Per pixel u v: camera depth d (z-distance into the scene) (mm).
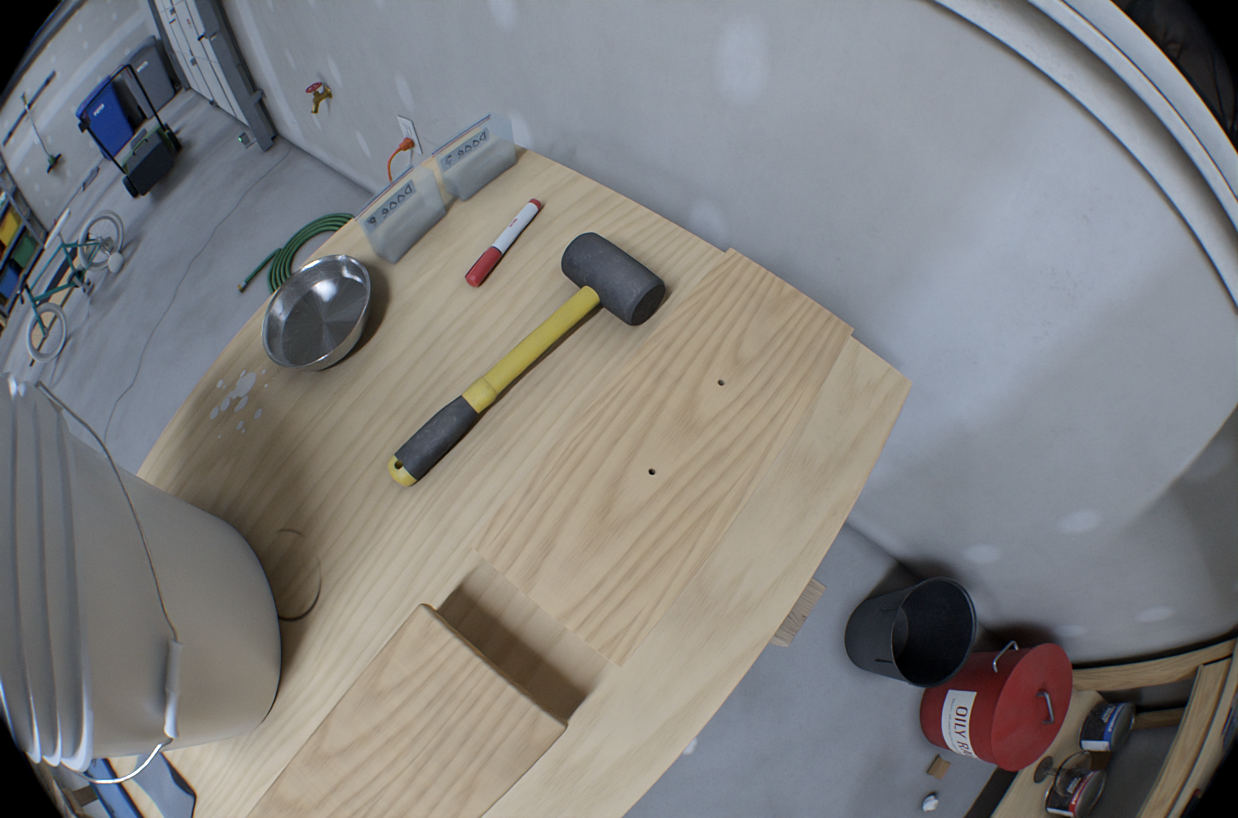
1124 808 347
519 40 618
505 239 539
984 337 514
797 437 470
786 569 420
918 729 937
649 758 351
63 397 1227
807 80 429
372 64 890
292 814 242
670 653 390
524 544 358
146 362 1310
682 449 391
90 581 144
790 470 457
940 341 577
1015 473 621
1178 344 266
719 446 392
